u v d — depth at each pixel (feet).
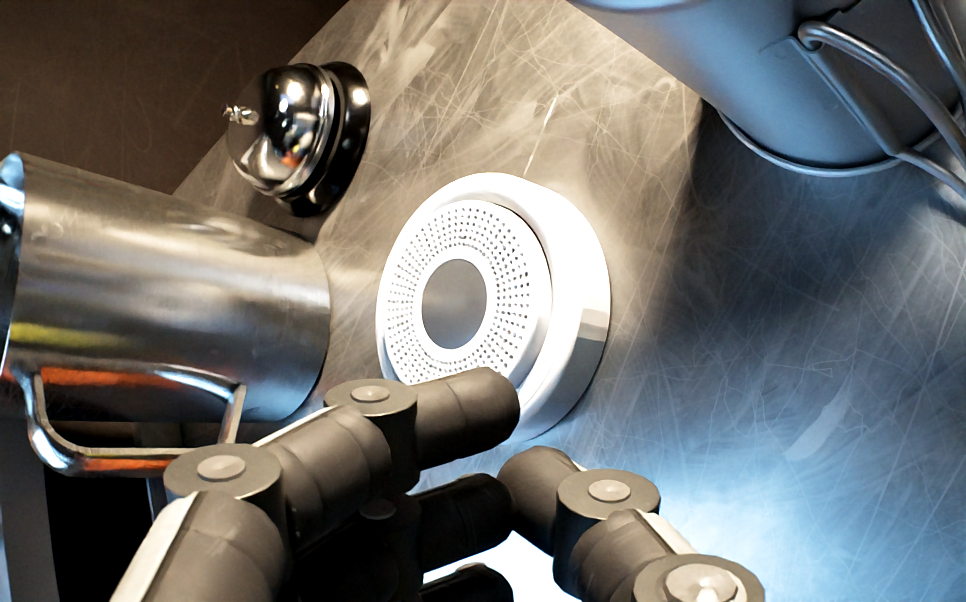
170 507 0.321
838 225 0.707
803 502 0.694
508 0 1.053
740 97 0.586
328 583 0.399
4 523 1.108
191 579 0.266
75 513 1.313
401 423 0.426
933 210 0.640
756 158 0.776
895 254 0.663
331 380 1.200
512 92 1.024
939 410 0.615
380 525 0.447
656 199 0.855
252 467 0.353
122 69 1.877
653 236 0.852
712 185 0.809
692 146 0.831
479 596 0.508
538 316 0.847
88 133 1.715
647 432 0.825
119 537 1.359
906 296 0.651
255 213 1.424
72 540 1.283
